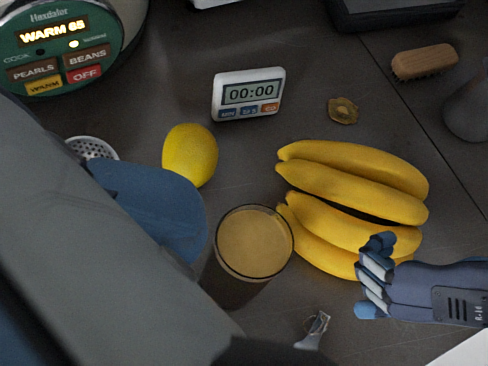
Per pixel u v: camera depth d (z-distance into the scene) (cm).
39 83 51.0
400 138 66.1
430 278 38.1
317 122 64.8
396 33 73.9
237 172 59.7
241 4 70.9
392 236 45.1
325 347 53.0
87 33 48.5
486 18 78.8
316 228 52.6
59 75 51.5
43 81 51.0
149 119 60.6
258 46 68.2
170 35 66.4
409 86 70.1
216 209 57.3
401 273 39.2
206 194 57.8
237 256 41.1
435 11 71.9
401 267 39.3
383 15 68.8
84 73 52.8
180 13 68.2
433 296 38.0
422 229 61.0
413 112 68.3
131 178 6.2
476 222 62.8
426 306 38.8
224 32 68.2
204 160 53.6
